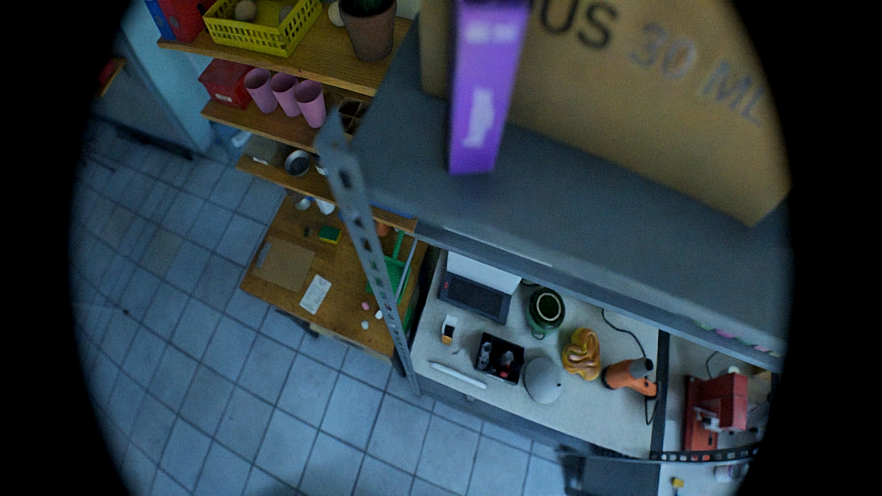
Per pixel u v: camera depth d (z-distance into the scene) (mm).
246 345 1975
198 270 2161
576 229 259
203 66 2297
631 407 1052
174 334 1989
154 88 1995
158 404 1818
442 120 302
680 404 1059
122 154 2579
